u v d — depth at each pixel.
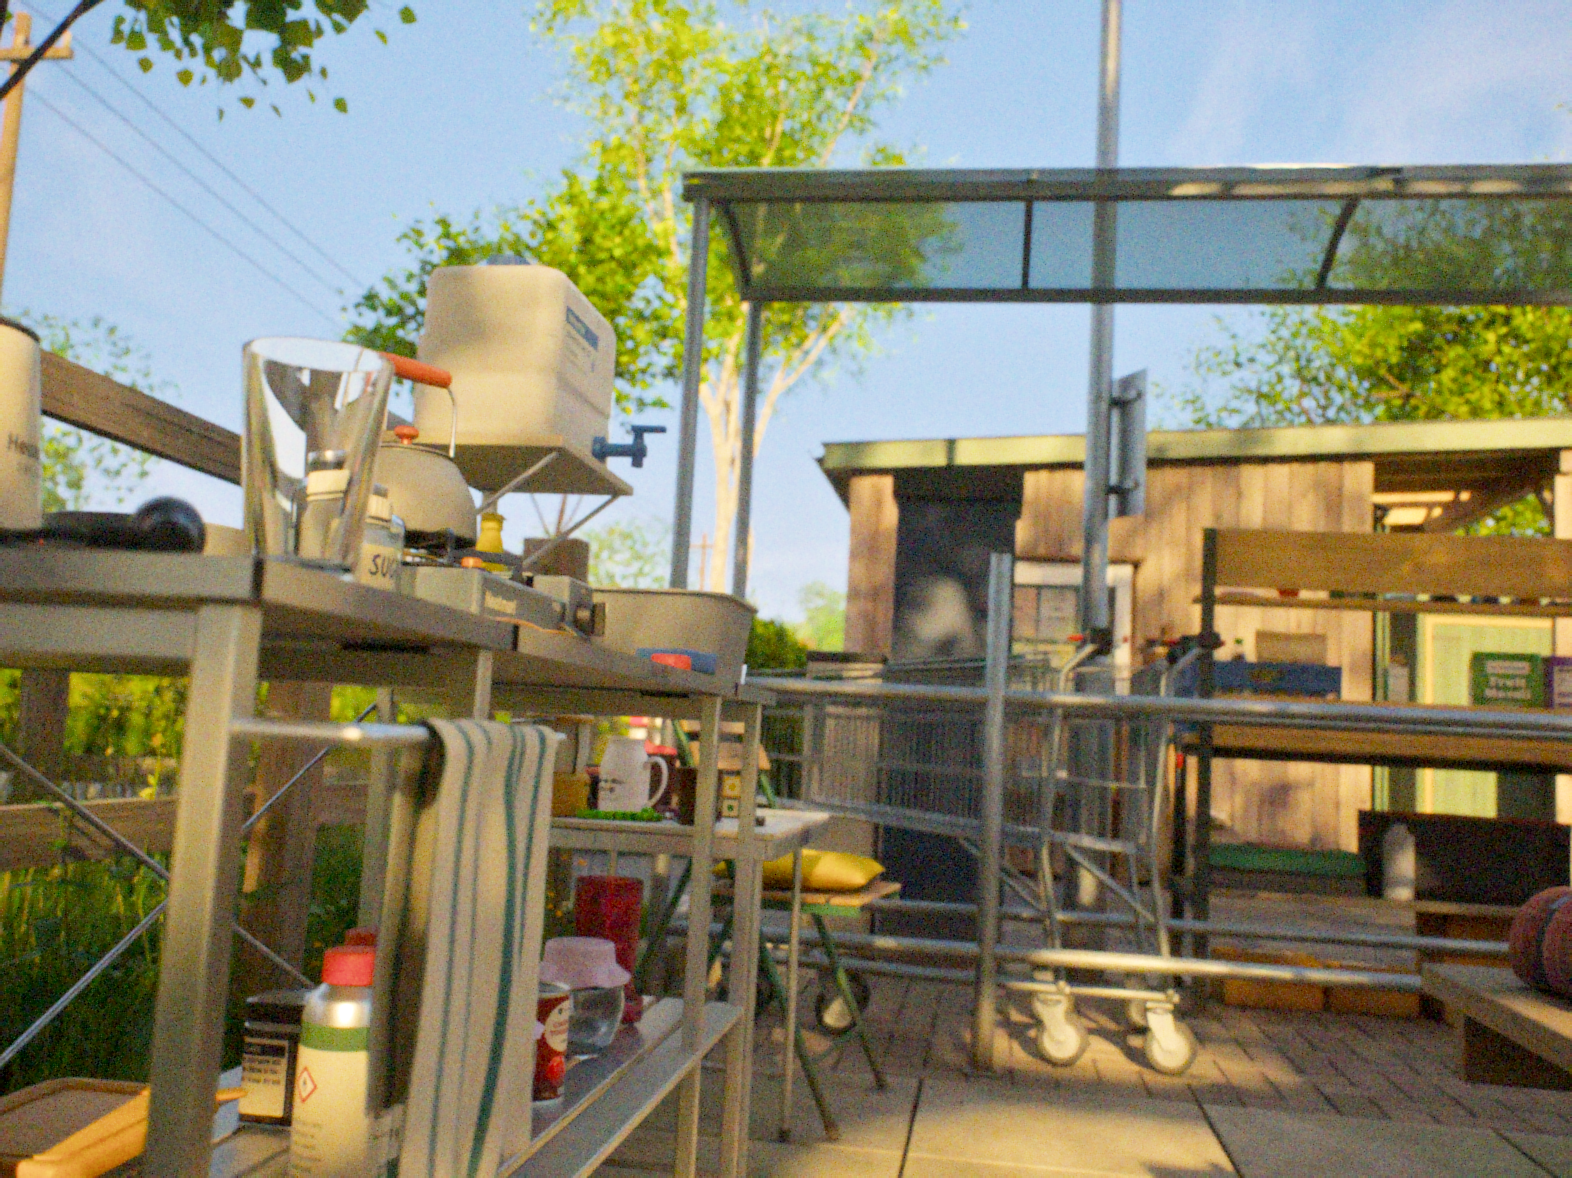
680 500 3.444
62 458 46.594
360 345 10.445
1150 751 3.460
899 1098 2.933
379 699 1.769
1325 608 4.256
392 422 1.814
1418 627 11.567
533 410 1.795
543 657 0.991
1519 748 4.034
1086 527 4.788
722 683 1.631
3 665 0.971
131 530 0.680
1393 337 16.839
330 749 1.648
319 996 0.999
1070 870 4.645
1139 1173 2.494
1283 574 4.184
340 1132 0.978
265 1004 1.272
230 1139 1.244
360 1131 0.984
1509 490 8.768
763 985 3.798
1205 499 8.278
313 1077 0.984
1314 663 4.394
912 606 4.632
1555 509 7.999
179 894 0.613
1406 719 3.144
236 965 2.589
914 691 3.312
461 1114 0.717
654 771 2.384
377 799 1.754
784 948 3.817
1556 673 4.072
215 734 0.619
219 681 0.621
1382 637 8.138
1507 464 8.734
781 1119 2.573
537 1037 1.295
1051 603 8.235
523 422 1.794
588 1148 1.254
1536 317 15.396
